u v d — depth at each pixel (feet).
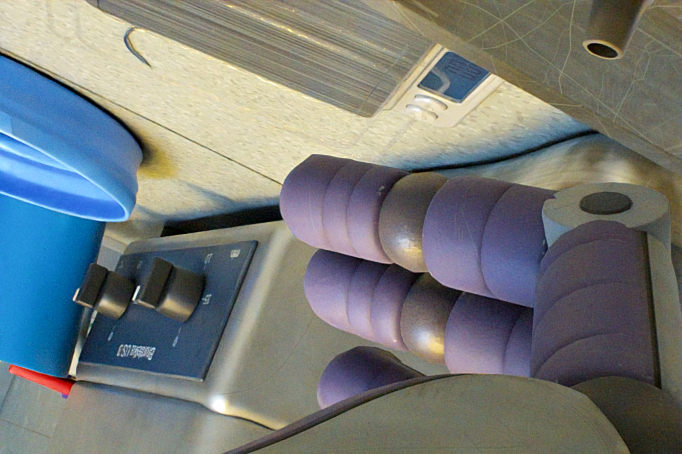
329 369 0.769
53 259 2.822
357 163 0.707
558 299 0.552
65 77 2.056
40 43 1.926
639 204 0.616
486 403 0.435
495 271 0.636
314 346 2.223
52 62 2.000
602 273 0.551
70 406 2.836
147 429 2.350
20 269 2.799
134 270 2.802
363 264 0.742
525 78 1.115
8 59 2.049
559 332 0.522
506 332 0.683
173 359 2.352
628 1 0.913
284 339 2.203
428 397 0.435
